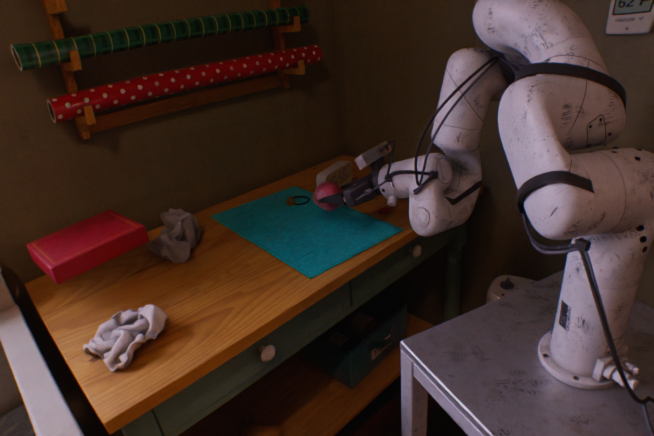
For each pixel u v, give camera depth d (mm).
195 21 1026
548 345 649
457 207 837
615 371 557
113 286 944
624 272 507
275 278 919
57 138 965
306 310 916
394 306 1499
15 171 919
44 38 889
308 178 1434
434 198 804
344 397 1312
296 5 1323
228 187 1330
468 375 627
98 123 1010
